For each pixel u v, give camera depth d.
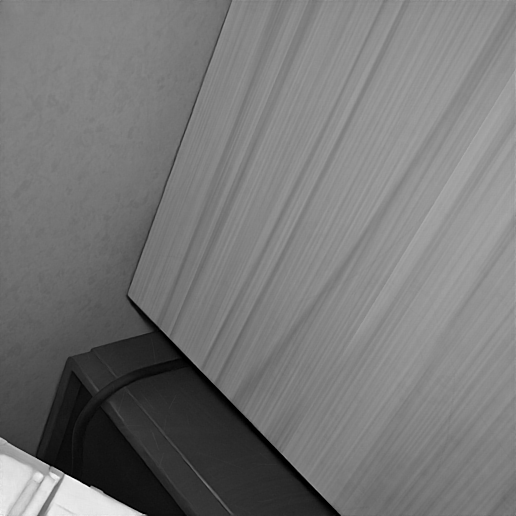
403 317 0.222
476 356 0.205
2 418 0.352
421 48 0.206
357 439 0.242
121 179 0.303
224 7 0.284
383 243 0.224
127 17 0.248
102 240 0.321
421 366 0.219
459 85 0.199
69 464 0.366
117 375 0.334
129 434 0.302
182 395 0.341
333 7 0.228
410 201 0.215
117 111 0.275
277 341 0.266
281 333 0.264
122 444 0.324
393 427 0.230
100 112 0.268
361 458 0.241
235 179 0.273
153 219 0.342
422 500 0.225
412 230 0.216
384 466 0.234
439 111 0.204
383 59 0.217
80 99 0.256
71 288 0.326
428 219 0.211
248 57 0.260
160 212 0.312
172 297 0.312
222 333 0.289
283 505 0.297
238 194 0.272
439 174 0.207
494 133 0.193
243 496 0.292
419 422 0.222
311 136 0.242
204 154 0.285
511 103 0.188
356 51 0.224
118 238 0.329
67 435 0.364
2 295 0.292
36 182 0.266
